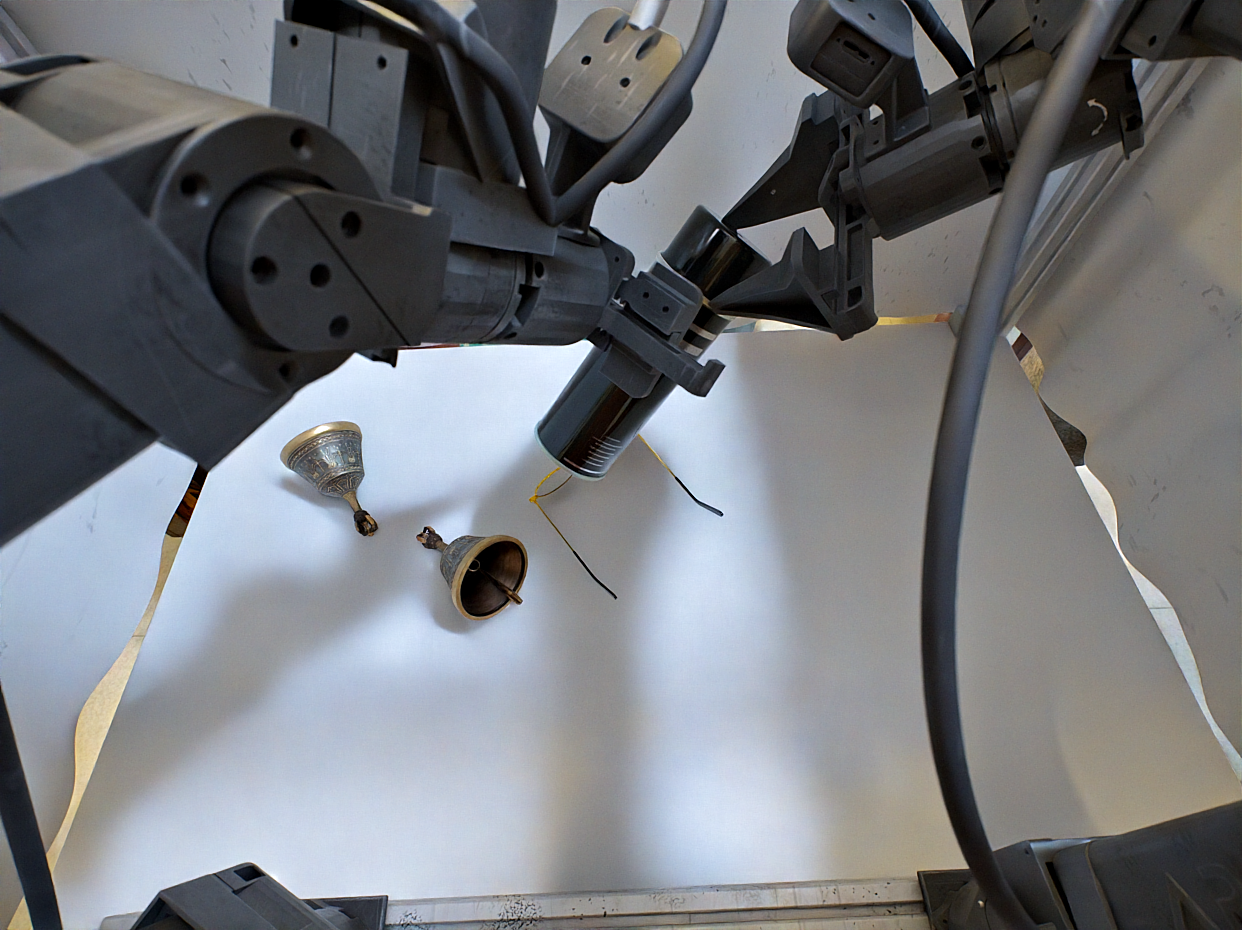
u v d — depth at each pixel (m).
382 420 0.633
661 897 0.381
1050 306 0.625
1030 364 0.943
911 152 0.276
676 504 0.567
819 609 0.508
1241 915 0.180
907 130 0.273
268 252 0.115
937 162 0.271
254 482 0.596
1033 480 0.568
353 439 0.566
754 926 0.372
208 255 0.115
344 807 0.441
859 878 0.408
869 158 0.286
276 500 0.584
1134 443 0.520
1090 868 0.240
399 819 0.436
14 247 0.089
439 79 0.157
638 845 0.422
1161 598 1.299
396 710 0.476
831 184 0.311
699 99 0.472
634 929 0.373
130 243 0.101
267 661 0.500
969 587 0.514
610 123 0.209
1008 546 0.533
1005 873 0.291
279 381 0.138
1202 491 0.453
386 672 0.492
